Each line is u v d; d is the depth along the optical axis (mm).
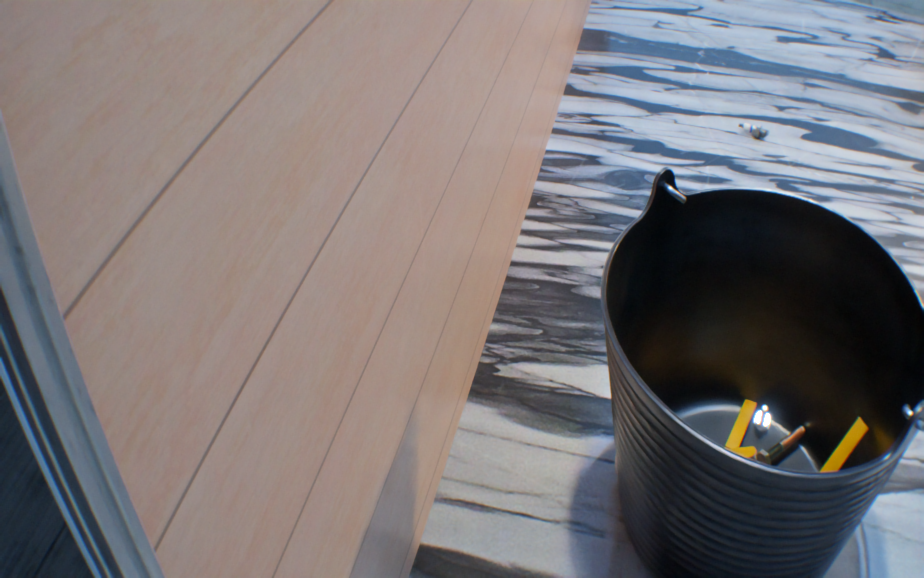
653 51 1558
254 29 369
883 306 692
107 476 262
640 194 1191
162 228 314
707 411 868
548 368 941
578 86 1453
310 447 490
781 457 810
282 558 461
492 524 787
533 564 749
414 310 680
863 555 709
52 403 229
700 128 1329
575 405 896
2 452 834
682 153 1272
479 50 804
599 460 837
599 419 879
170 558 337
